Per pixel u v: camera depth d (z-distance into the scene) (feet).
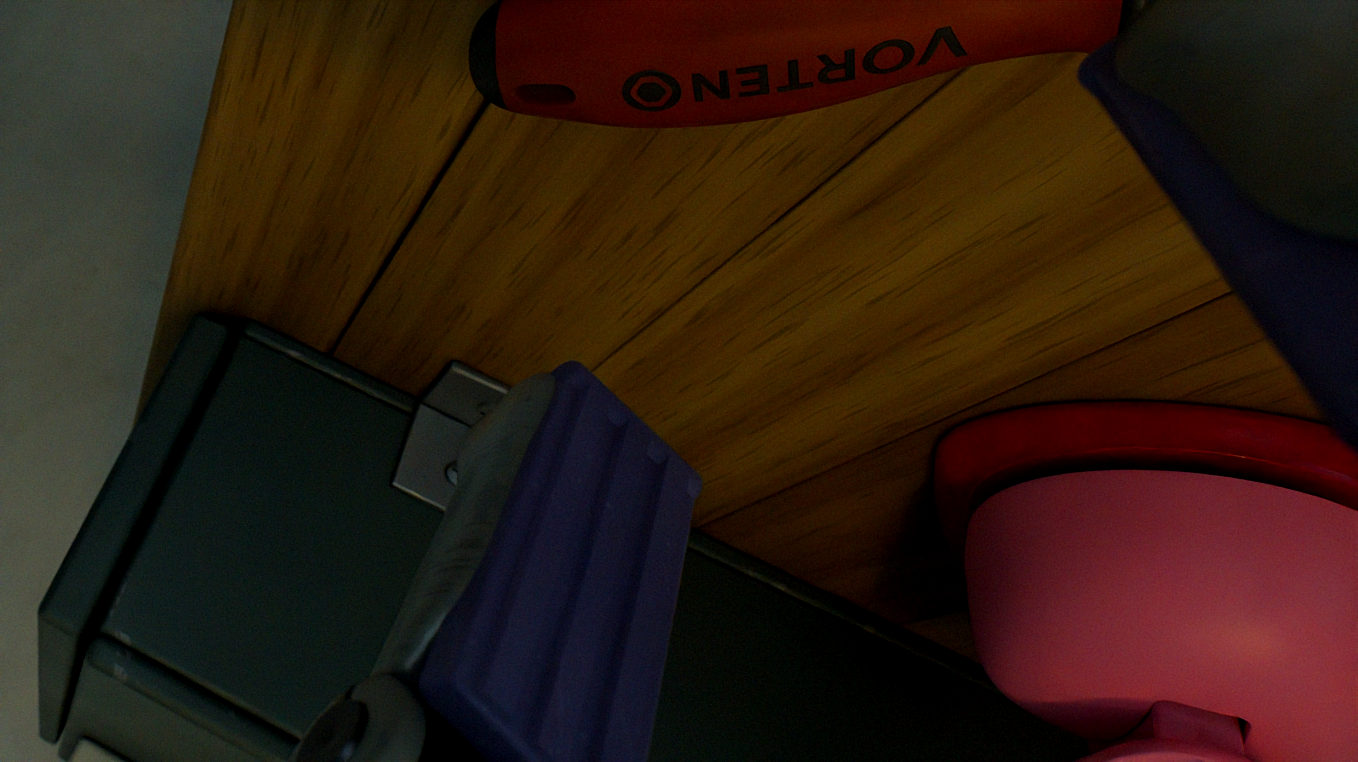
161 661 0.723
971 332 0.537
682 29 0.396
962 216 0.486
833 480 0.691
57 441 2.507
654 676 0.211
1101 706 0.524
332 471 0.817
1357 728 0.462
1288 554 0.465
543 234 0.633
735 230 0.558
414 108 0.600
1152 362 0.500
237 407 0.841
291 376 0.863
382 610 0.757
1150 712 0.509
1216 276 0.450
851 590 0.787
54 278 2.776
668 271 0.607
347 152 0.659
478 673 0.189
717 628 0.776
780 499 0.737
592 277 0.643
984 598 0.576
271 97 0.652
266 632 0.740
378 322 0.803
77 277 2.786
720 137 0.515
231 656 0.727
